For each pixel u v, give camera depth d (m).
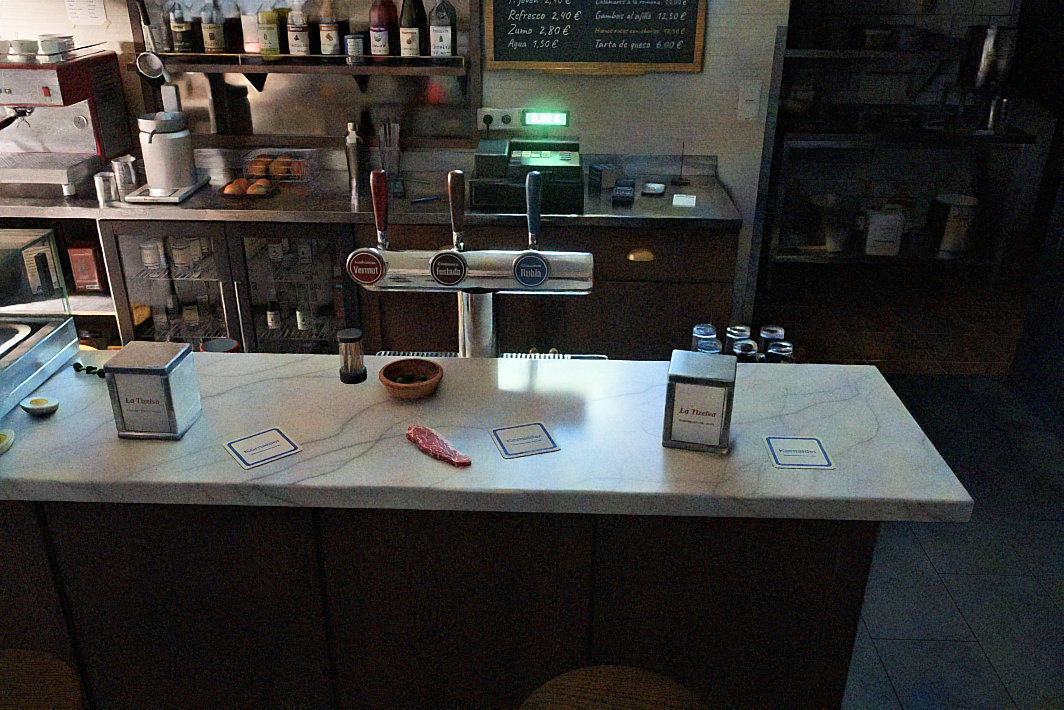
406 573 1.658
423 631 1.716
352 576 1.665
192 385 1.420
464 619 1.701
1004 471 3.362
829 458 1.351
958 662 2.477
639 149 3.656
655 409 1.491
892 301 4.914
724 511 1.276
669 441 1.375
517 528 1.607
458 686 1.774
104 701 1.820
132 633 1.740
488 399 1.518
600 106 3.587
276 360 1.650
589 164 3.673
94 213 3.191
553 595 1.669
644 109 3.587
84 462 1.330
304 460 1.339
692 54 3.478
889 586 2.763
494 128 3.594
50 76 3.106
